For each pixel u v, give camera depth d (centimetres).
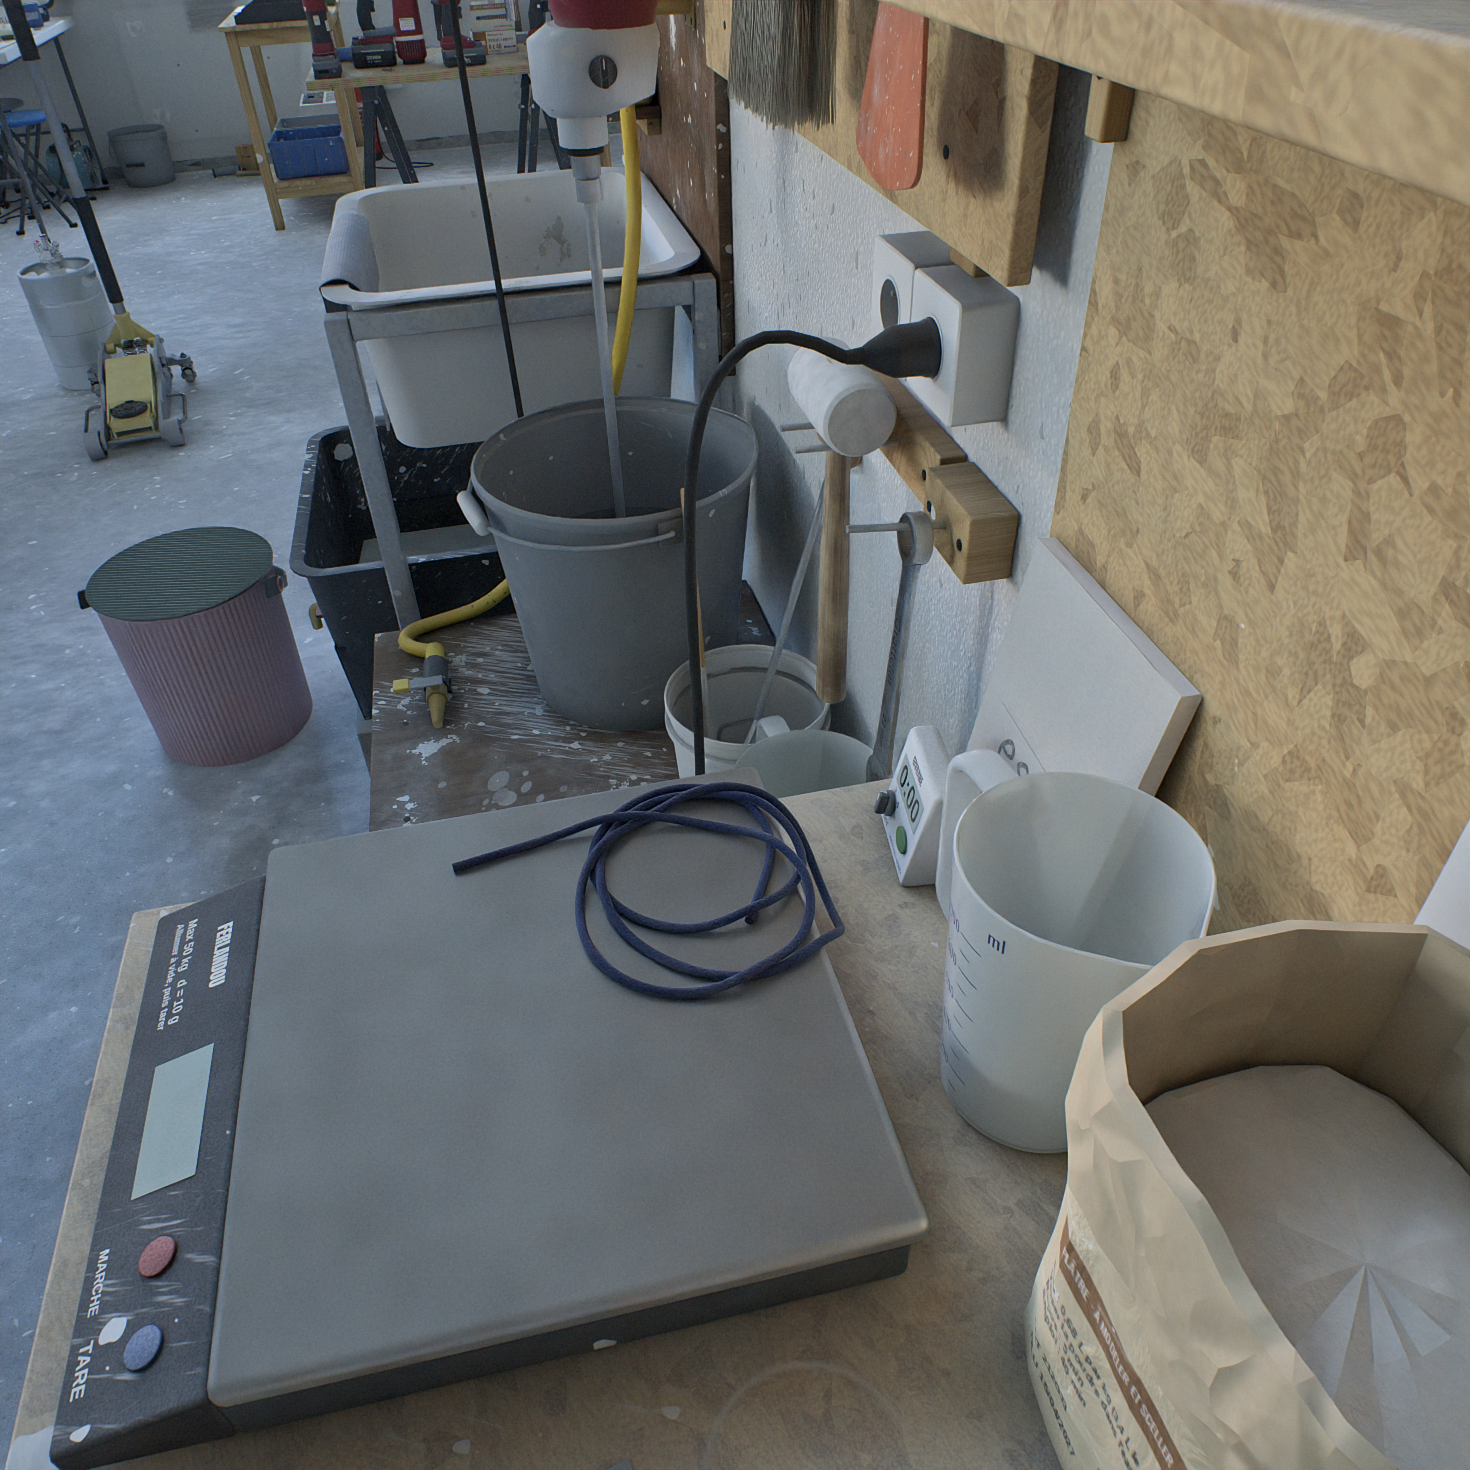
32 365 370.3
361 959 59.1
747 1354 49.1
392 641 155.8
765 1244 46.7
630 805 67.1
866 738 118.1
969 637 85.6
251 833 192.0
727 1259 46.2
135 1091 57.0
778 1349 49.2
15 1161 145.0
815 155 102.5
